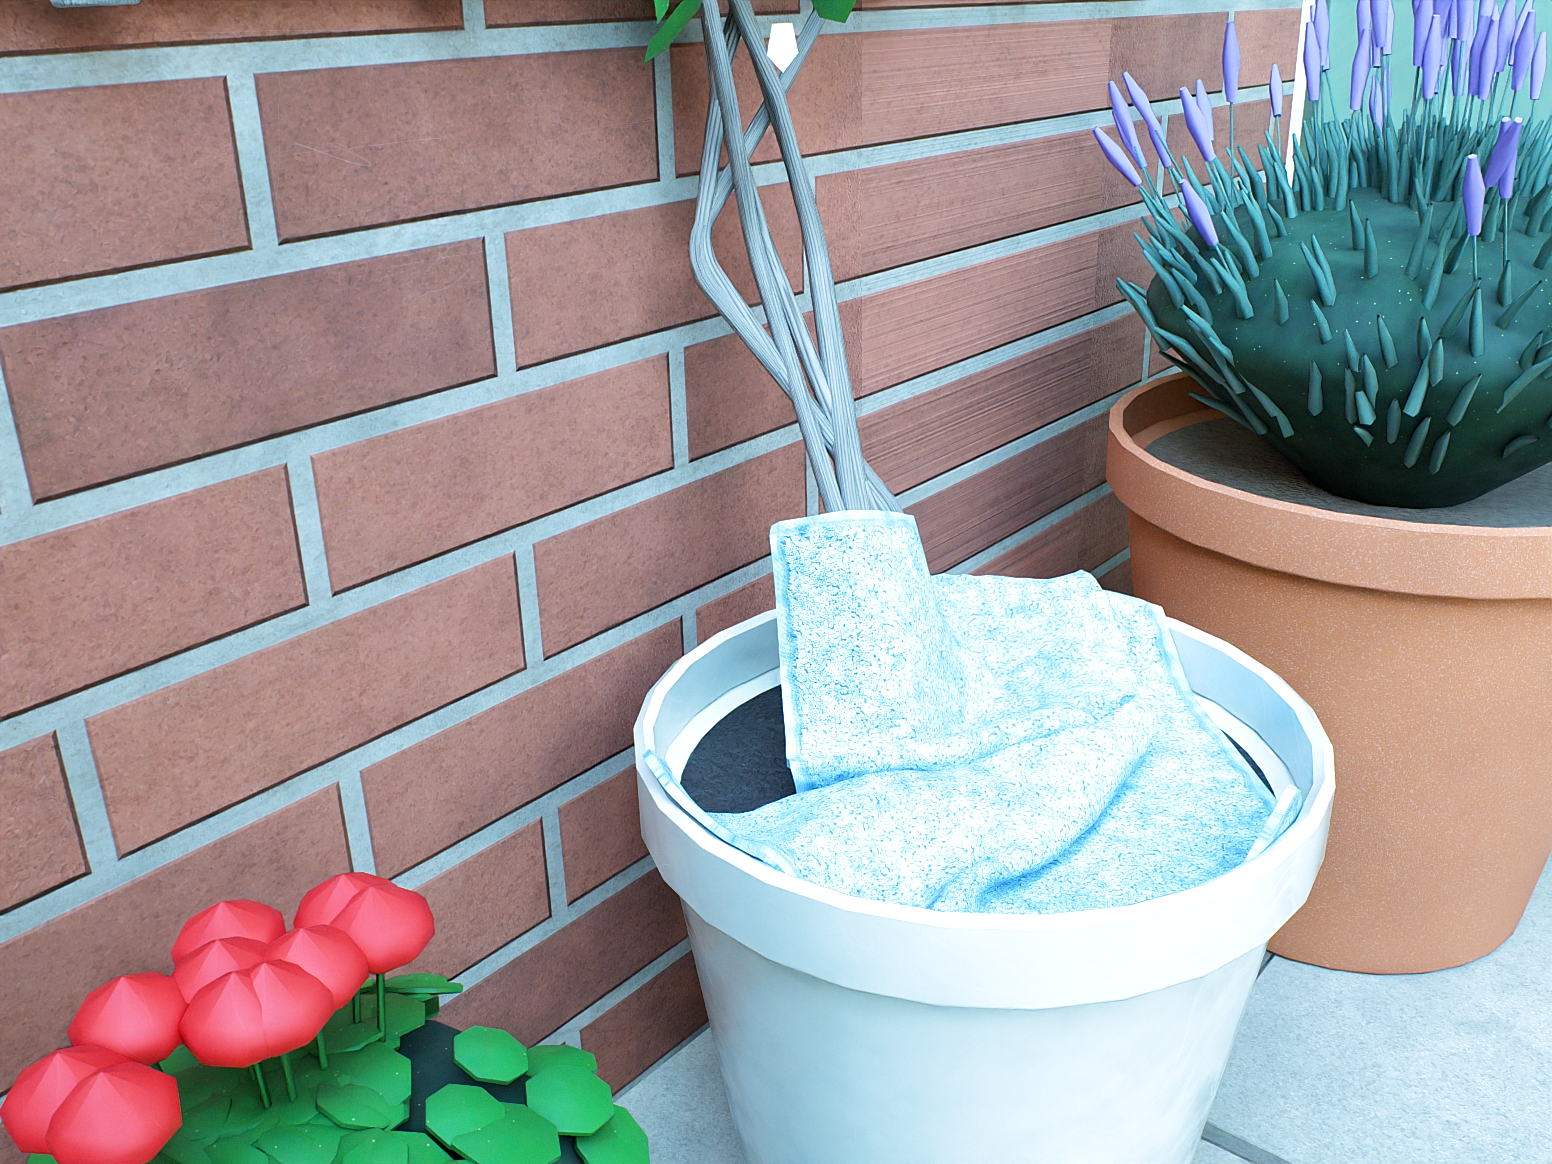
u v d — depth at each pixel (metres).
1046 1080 0.566
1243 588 0.848
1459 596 0.770
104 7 0.475
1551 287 0.744
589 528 0.717
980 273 0.948
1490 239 0.771
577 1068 0.496
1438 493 0.865
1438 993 0.921
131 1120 0.380
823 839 0.578
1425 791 0.854
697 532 0.784
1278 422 0.854
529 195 0.637
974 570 1.036
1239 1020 0.643
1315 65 0.814
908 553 0.676
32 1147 0.384
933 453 0.955
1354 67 0.797
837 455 0.677
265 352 0.554
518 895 0.740
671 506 0.762
